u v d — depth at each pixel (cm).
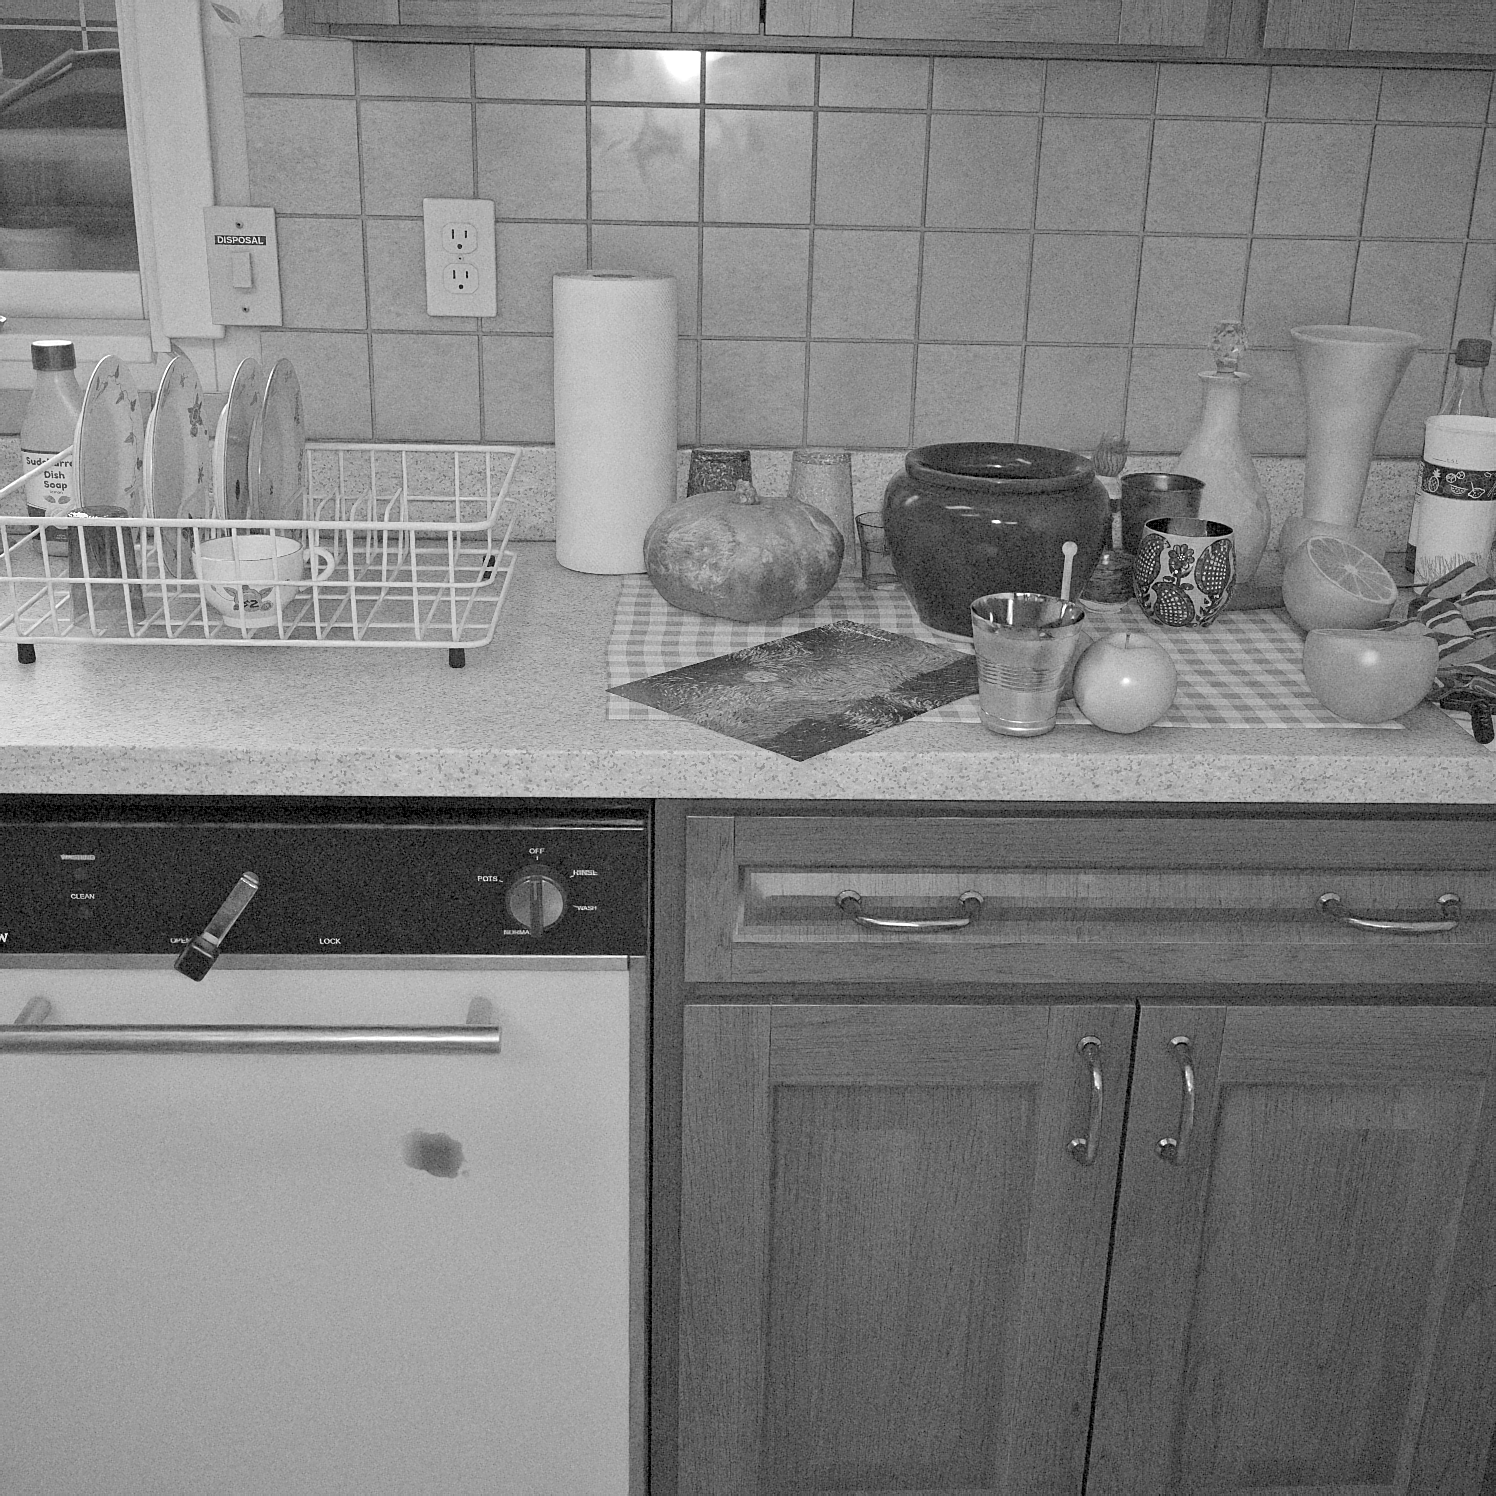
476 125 174.9
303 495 167.3
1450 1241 154.1
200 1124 144.0
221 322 180.0
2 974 138.7
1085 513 151.6
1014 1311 155.2
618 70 173.6
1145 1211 151.6
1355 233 181.8
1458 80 177.1
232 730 133.5
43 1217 146.5
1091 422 187.6
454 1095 144.0
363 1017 141.2
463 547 185.6
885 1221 151.1
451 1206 147.7
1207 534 165.6
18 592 166.2
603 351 169.2
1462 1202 152.6
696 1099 146.1
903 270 181.4
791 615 164.9
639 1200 147.8
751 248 180.0
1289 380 186.8
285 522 142.3
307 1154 145.4
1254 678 150.7
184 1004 140.2
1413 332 185.6
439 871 136.3
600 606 166.5
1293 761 133.8
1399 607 164.0
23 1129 143.5
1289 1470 162.7
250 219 176.7
